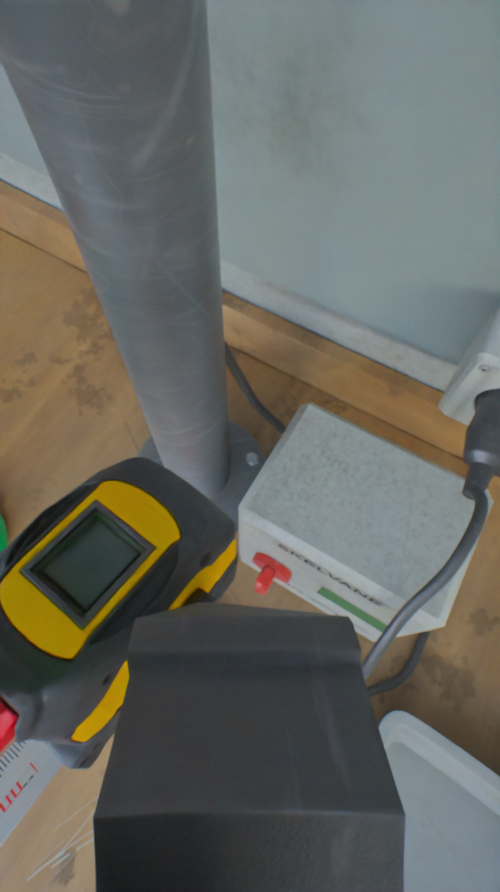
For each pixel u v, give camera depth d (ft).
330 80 0.915
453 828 1.240
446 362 1.411
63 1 0.403
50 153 0.522
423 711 1.335
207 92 0.517
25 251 1.984
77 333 1.828
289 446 1.105
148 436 1.658
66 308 1.873
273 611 0.238
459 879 1.213
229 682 0.171
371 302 1.279
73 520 0.443
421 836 1.233
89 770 1.284
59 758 0.478
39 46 0.430
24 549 0.440
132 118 0.469
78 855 1.228
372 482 1.071
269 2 0.886
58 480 1.595
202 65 0.491
